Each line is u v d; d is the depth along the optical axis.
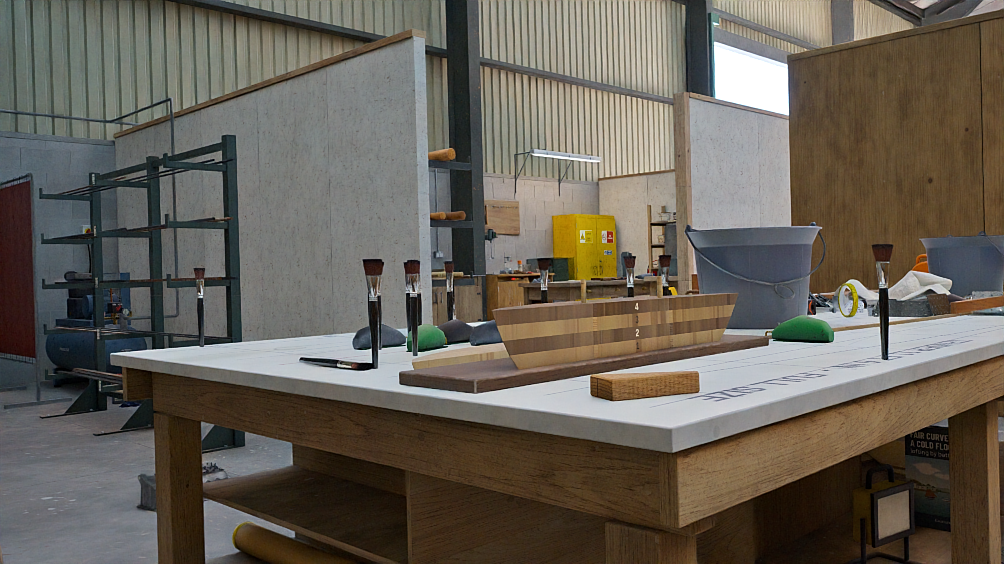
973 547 1.634
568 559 1.506
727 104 7.862
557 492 0.971
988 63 5.043
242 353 1.654
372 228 5.631
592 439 0.840
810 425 0.984
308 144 6.157
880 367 1.169
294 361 1.471
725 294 1.469
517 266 12.651
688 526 0.848
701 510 0.820
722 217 7.797
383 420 1.203
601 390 0.955
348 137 5.800
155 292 5.490
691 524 0.848
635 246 13.785
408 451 1.165
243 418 1.494
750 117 8.179
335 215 5.934
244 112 6.813
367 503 1.619
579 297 9.632
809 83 5.827
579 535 1.528
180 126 7.649
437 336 1.620
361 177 5.704
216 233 7.207
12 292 7.079
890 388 1.152
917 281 2.752
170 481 1.694
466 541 1.336
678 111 7.419
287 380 1.248
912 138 5.358
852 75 5.617
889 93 5.451
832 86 5.714
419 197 5.292
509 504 1.404
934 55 5.254
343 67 5.821
